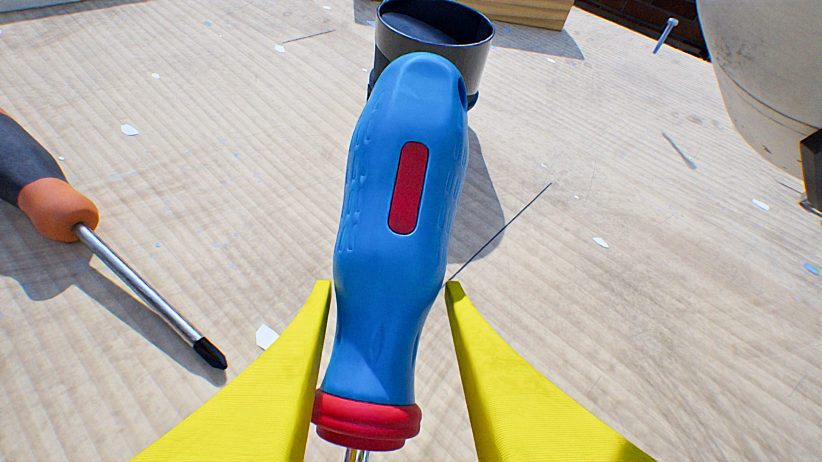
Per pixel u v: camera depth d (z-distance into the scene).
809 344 0.207
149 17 0.345
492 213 0.240
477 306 0.195
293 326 0.085
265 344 0.168
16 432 0.137
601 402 0.171
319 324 0.087
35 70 0.273
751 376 0.190
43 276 0.175
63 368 0.152
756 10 0.064
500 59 0.384
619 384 0.178
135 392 0.150
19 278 0.173
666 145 0.319
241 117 0.269
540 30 0.447
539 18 0.443
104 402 0.146
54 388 0.147
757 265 0.241
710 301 0.217
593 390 0.174
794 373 0.194
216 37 0.337
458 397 0.165
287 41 0.349
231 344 0.166
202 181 0.225
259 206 0.219
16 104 0.247
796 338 0.208
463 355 0.084
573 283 0.213
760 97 0.079
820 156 0.075
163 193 0.216
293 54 0.336
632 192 0.272
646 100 0.368
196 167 0.232
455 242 0.221
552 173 0.275
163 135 0.247
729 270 0.235
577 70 0.390
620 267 0.225
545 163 0.281
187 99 0.274
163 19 0.346
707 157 0.316
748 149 0.333
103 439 0.139
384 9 0.262
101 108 0.256
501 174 0.266
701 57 1.668
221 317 0.174
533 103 0.335
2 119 0.197
